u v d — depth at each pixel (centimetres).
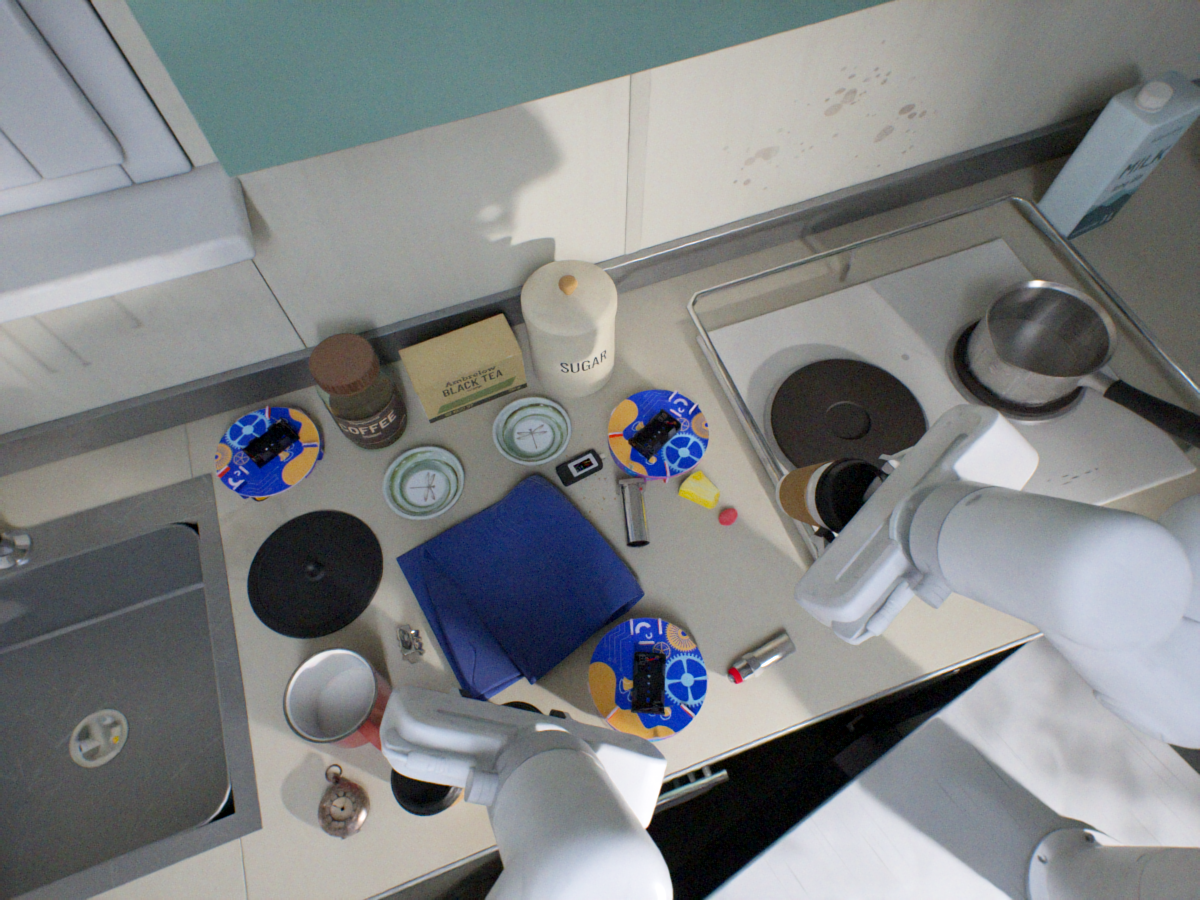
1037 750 83.6
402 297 91.8
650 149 85.5
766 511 88.7
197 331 85.5
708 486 88.0
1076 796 81.6
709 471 91.2
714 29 41.0
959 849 79.5
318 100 36.8
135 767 91.5
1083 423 91.7
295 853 73.8
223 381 91.6
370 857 73.4
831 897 77.7
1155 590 39.0
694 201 95.3
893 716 133.5
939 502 49.6
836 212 105.1
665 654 76.7
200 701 94.7
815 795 135.7
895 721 133.9
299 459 89.3
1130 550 38.6
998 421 53.7
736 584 84.8
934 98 95.0
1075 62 98.7
